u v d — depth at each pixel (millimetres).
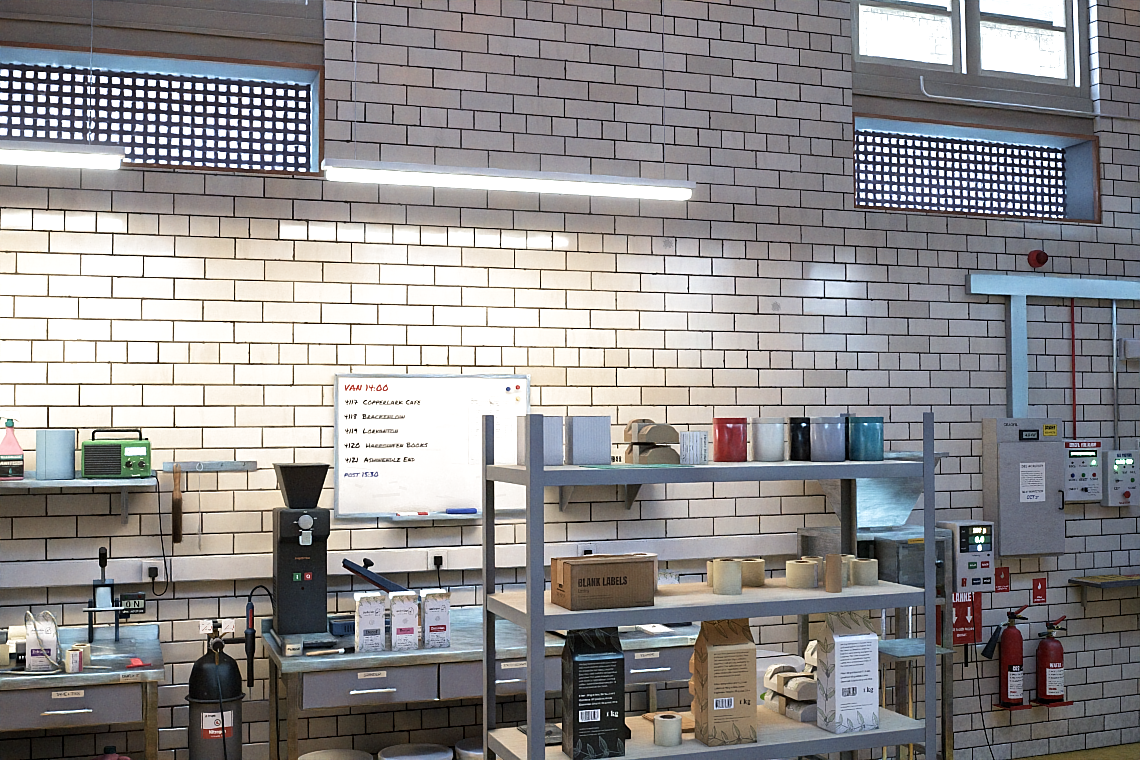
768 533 6124
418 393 5555
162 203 5231
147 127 5469
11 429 4862
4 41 5051
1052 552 6523
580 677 3232
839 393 6279
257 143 5654
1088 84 6957
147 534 5171
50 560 5043
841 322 6295
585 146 5868
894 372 6390
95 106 5391
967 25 6694
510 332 5719
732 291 6098
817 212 6269
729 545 5996
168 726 5174
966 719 6476
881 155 6702
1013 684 6436
